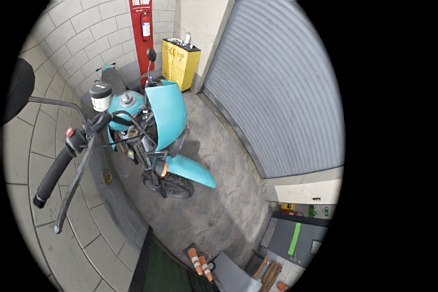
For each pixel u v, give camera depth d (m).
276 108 0.661
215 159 1.424
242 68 0.851
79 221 0.226
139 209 1.058
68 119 0.483
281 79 0.419
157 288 0.237
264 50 0.419
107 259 0.206
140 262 0.368
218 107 1.751
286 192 0.632
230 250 0.866
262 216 1.089
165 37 1.137
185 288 0.332
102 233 0.326
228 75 1.130
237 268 0.404
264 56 0.467
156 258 0.580
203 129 1.577
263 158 1.210
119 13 0.401
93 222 0.322
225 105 1.563
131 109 0.378
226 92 1.373
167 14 0.735
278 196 0.823
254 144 1.323
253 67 0.694
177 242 0.941
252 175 1.403
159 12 0.656
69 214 0.187
